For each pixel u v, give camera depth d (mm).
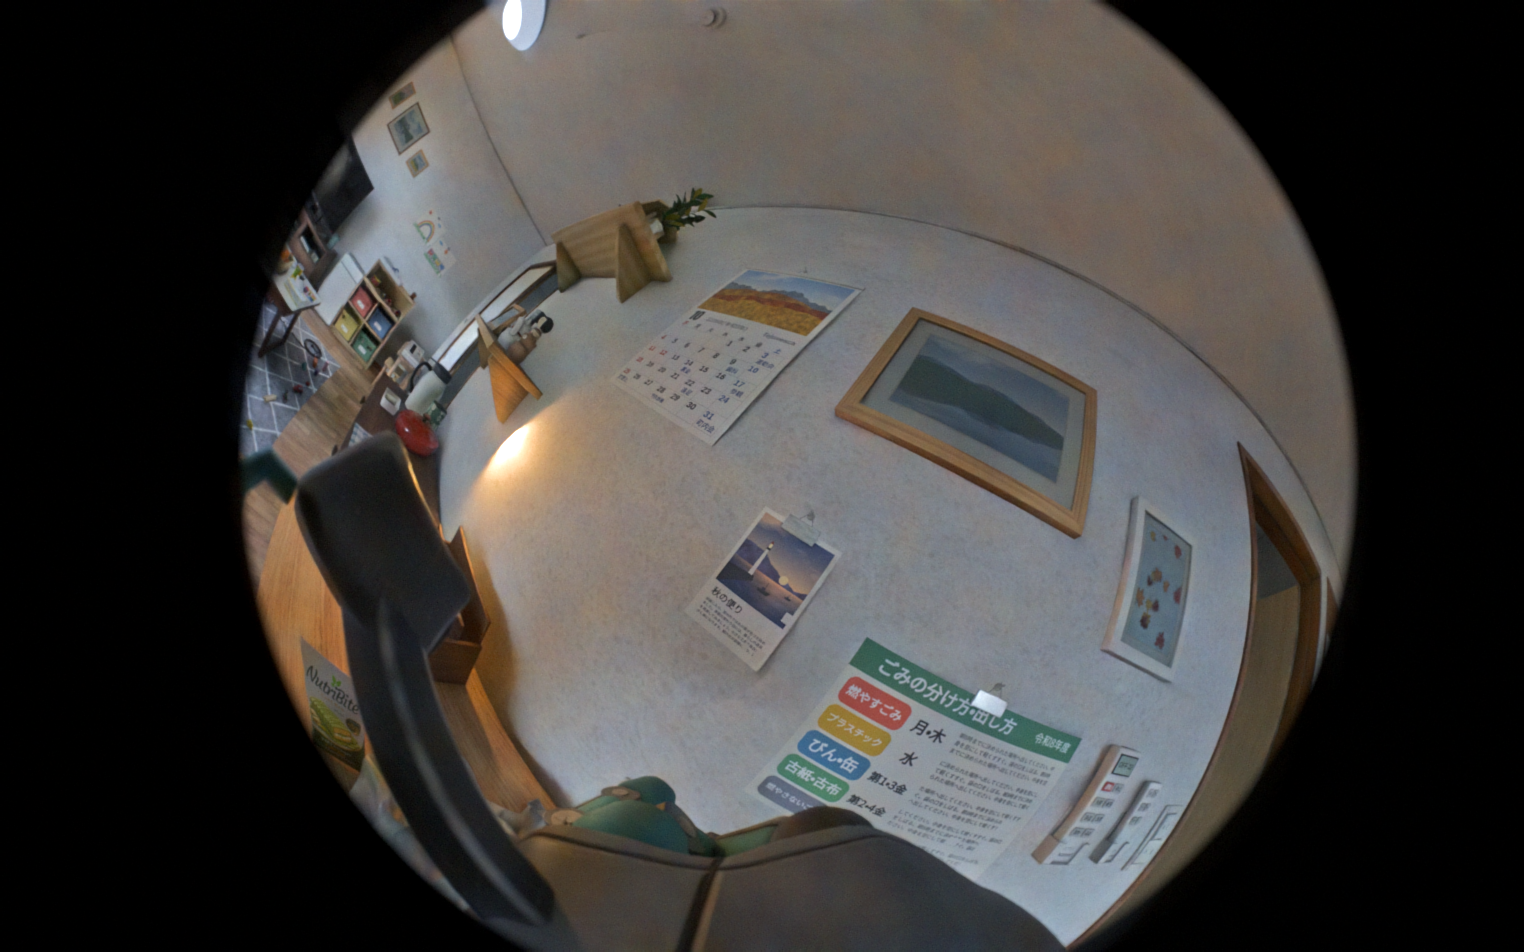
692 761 228
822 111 548
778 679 271
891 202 748
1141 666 168
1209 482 241
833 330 504
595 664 291
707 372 488
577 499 414
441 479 543
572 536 384
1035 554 286
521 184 1443
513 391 557
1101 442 331
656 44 335
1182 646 150
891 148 581
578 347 648
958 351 428
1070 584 259
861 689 253
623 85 535
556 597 339
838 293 553
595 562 359
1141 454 306
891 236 692
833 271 612
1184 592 185
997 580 283
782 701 259
